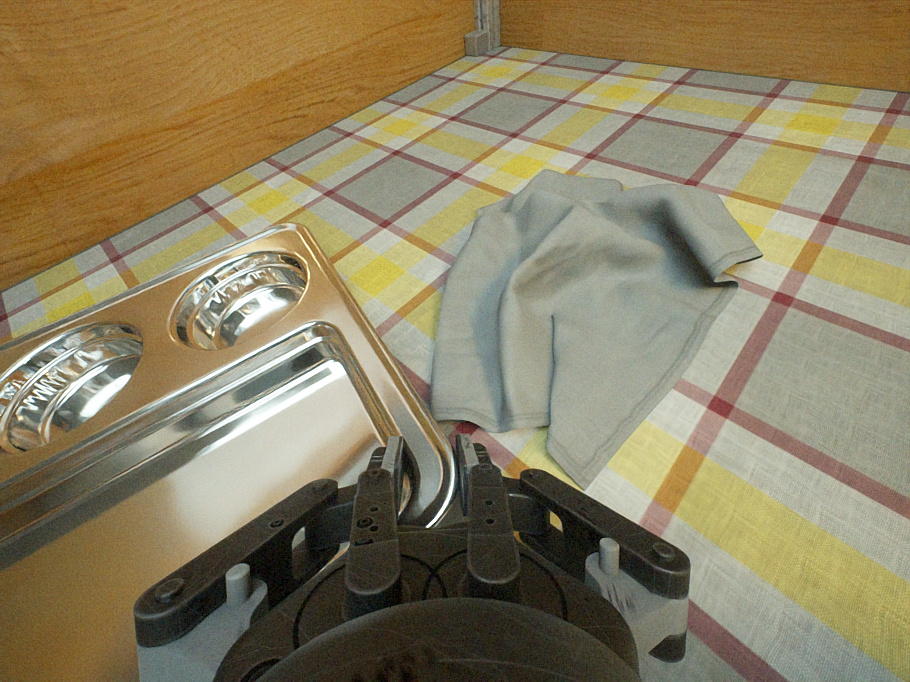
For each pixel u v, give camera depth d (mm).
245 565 89
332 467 202
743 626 143
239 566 88
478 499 109
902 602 141
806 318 221
